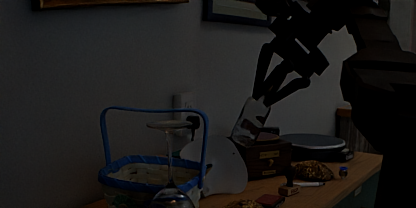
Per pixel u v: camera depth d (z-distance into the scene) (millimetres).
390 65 434
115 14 1000
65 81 920
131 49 1071
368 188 1494
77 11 904
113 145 1086
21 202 879
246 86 1577
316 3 636
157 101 1195
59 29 875
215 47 1374
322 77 2167
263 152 1232
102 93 1021
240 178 1127
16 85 816
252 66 1587
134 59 1088
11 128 827
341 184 1231
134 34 1069
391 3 3672
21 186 873
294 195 1125
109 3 937
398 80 398
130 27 1052
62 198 975
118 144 1100
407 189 401
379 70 422
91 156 1030
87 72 968
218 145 1095
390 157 385
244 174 1123
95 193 1062
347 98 427
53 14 852
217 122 1464
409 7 3608
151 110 815
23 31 801
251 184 1203
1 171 824
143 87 1137
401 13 3654
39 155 900
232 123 1543
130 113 1116
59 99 917
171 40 1192
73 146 977
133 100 1116
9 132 824
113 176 884
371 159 1531
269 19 1587
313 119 2158
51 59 876
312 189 1178
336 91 2368
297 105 1973
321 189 1180
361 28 506
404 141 376
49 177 933
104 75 1014
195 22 1264
